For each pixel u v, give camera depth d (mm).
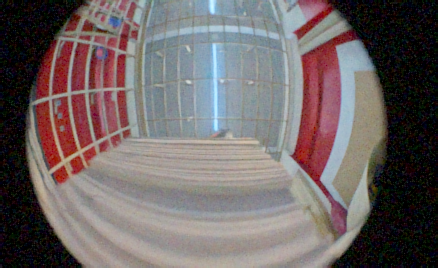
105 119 1538
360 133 450
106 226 132
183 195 295
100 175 321
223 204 263
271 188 294
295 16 917
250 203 254
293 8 785
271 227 162
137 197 264
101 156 427
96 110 1425
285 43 1734
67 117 770
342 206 454
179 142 660
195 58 2487
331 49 638
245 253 120
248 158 463
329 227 473
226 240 154
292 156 2313
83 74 919
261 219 197
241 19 1719
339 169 827
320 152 1402
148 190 302
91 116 1315
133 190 291
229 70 2530
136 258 83
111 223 147
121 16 580
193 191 314
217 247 140
